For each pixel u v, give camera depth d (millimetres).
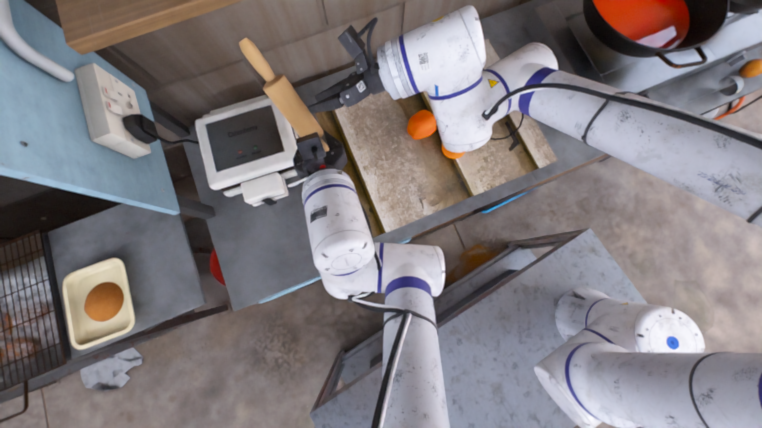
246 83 844
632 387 459
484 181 835
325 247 422
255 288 777
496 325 934
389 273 531
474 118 521
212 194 829
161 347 1489
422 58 463
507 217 1626
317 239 439
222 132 747
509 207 1637
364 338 1499
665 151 364
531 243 1333
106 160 490
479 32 434
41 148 389
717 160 328
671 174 368
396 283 503
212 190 831
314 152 489
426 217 816
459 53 451
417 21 886
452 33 442
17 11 437
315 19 737
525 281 961
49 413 1428
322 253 428
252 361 1476
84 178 434
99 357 1266
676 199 1648
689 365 374
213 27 652
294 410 1432
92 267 764
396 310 447
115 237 802
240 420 1423
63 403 1437
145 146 549
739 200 320
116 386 1448
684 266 1573
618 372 501
